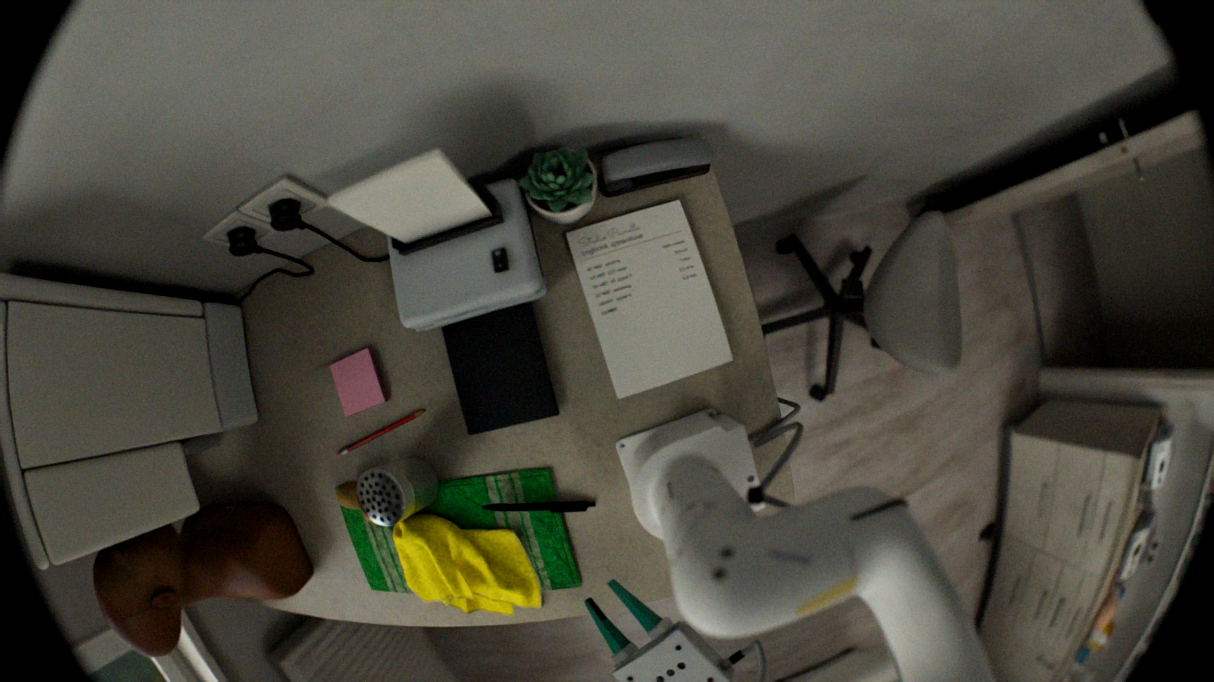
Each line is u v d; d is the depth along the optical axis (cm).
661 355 45.5
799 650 116.1
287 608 44.1
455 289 39.1
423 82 25.4
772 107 43.1
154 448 22.4
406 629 97.4
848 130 52.9
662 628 31.6
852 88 38.9
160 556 20.2
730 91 38.2
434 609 44.7
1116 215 90.2
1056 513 73.7
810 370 121.1
